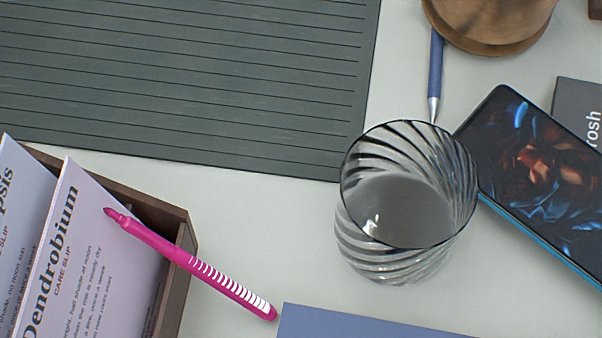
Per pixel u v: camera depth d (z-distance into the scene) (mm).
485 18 663
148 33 711
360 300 638
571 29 718
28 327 486
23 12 718
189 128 681
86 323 536
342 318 619
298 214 661
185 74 699
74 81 695
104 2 722
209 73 699
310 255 649
